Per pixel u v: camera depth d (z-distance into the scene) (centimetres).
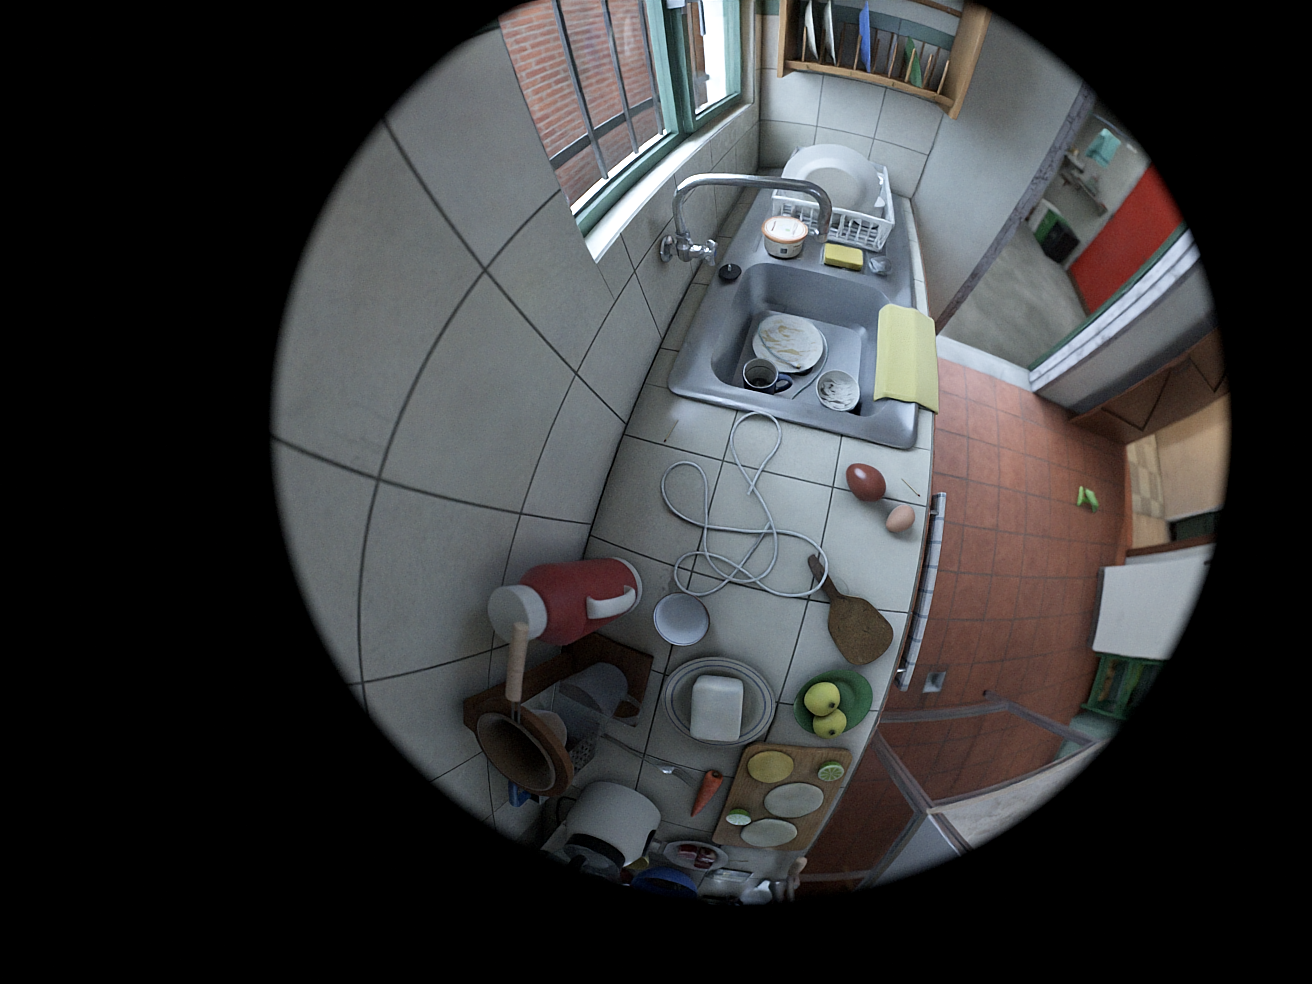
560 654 38.0
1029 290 200.5
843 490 52.6
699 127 49.9
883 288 69.2
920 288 70.4
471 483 23.0
